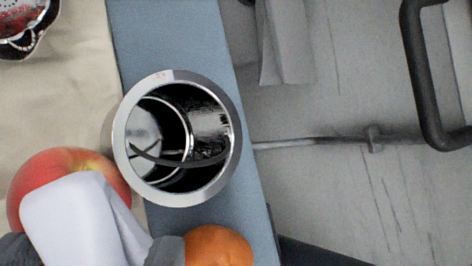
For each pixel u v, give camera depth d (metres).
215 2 0.402
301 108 0.907
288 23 0.631
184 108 0.374
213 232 0.358
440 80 0.620
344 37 0.755
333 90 0.812
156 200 0.303
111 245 0.194
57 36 0.347
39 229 0.193
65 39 0.349
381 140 0.714
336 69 0.791
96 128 0.357
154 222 0.377
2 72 0.332
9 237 0.199
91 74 0.356
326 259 0.495
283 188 1.044
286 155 0.998
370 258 0.841
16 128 0.335
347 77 0.773
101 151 0.354
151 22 0.377
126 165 0.295
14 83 0.335
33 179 0.283
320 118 0.864
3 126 0.332
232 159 0.327
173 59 0.384
